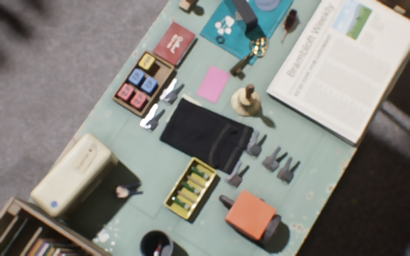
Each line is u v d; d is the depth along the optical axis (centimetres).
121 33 243.0
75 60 239.9
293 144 155.3
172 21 163.1
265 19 163.6
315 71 157.6
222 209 150.9
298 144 155.3
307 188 152.6
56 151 230.7
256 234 140.9
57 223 135.9
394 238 224.7
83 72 238.7
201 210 150.8
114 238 148.7
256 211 142.2
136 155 153.9
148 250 147.4
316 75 157.4
